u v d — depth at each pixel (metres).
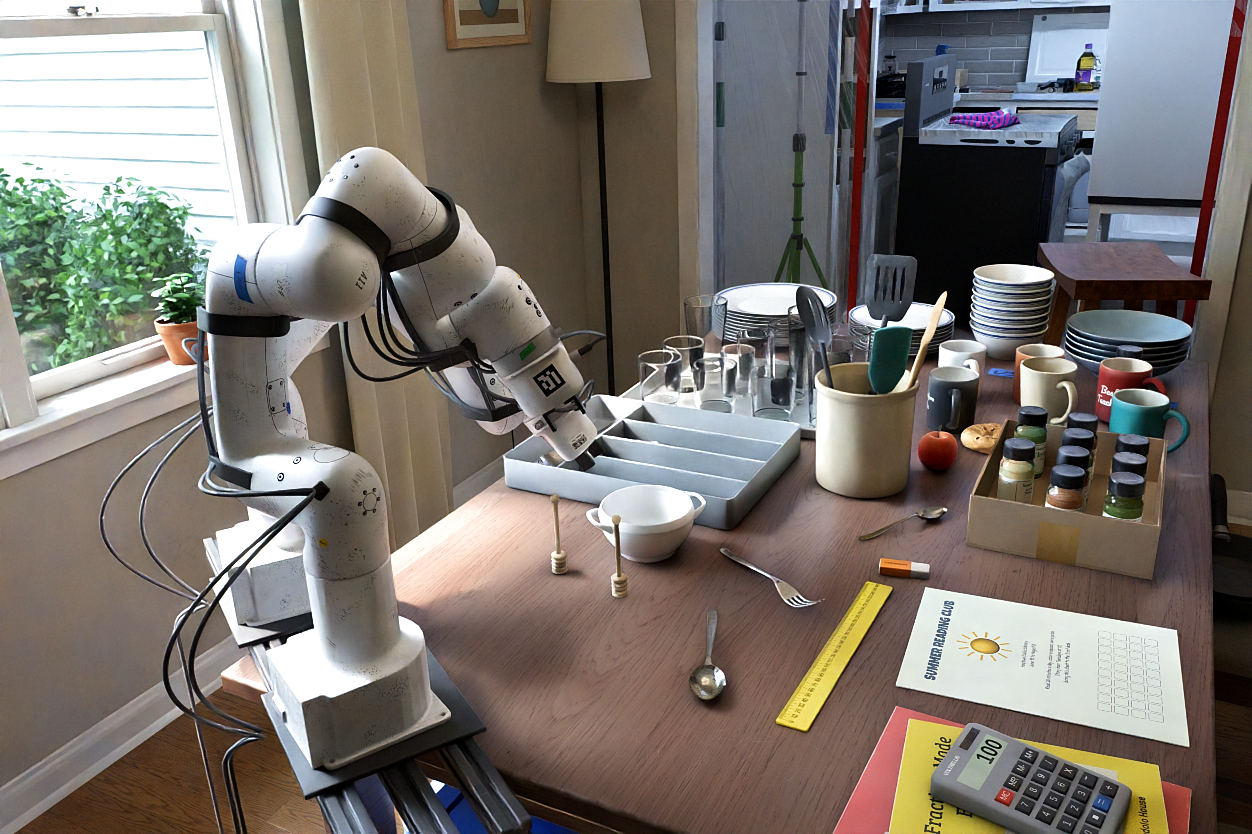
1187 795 0.932
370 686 0.964
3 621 1.948
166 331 2.169
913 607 1.253
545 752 1.031
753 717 1.070
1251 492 2.957
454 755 0.985
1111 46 3.755
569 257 3.625
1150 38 3.693
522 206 3.317
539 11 3.250
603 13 3.040
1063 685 1.098
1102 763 0.943
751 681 1.127
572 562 1.387
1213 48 3.618
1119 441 1.420
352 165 0.894
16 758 2.010
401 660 0.994
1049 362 1.719
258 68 2.318
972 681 1.110
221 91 2.333
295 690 0.955
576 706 1.098
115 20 2.067
